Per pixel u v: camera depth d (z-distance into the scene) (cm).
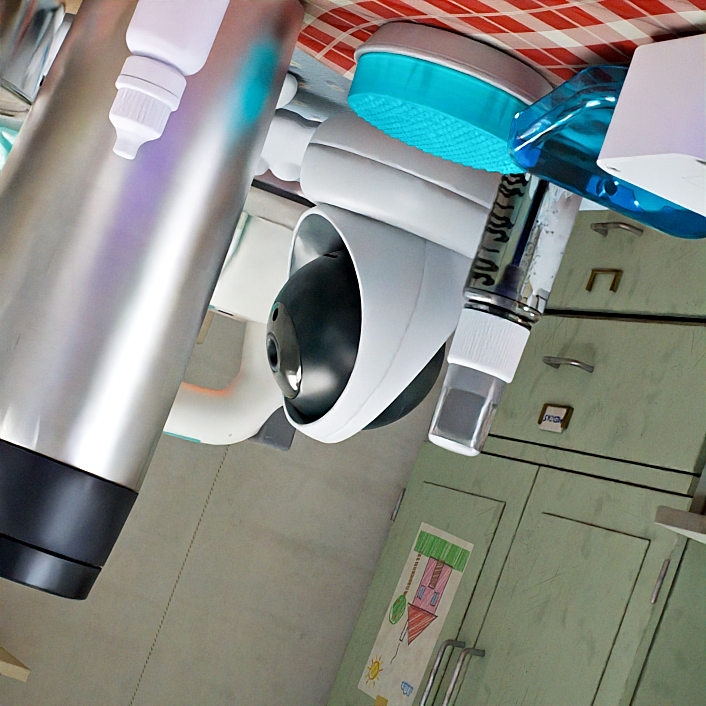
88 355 62.0
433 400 366.5
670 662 273.5
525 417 324.2
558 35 59.8
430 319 72.9
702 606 275.1
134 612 346.6
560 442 311.1
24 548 61.7
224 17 63.7
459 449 70.5
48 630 341.0
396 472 364.3
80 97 63.3
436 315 73.1
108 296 62.2
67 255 62.1
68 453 61.9
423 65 63.2
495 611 309.5
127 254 62.4
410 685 324.1
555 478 308.4
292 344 74.4
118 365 62.5
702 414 279.0
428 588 331.1
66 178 62.6
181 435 109.9
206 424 109.5
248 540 354.0
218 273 65.7
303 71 77.0
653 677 272.6
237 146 64.5
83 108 63.1
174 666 349.8
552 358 315.5
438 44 63.2
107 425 62.5
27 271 62.2
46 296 61.9
